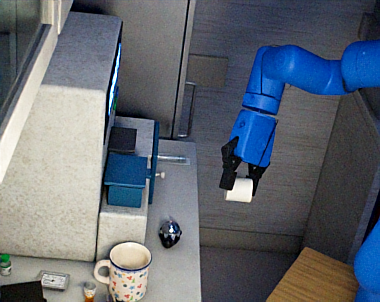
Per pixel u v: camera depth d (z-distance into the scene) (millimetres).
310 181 2826
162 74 1932
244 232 2949
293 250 3005
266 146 1407
